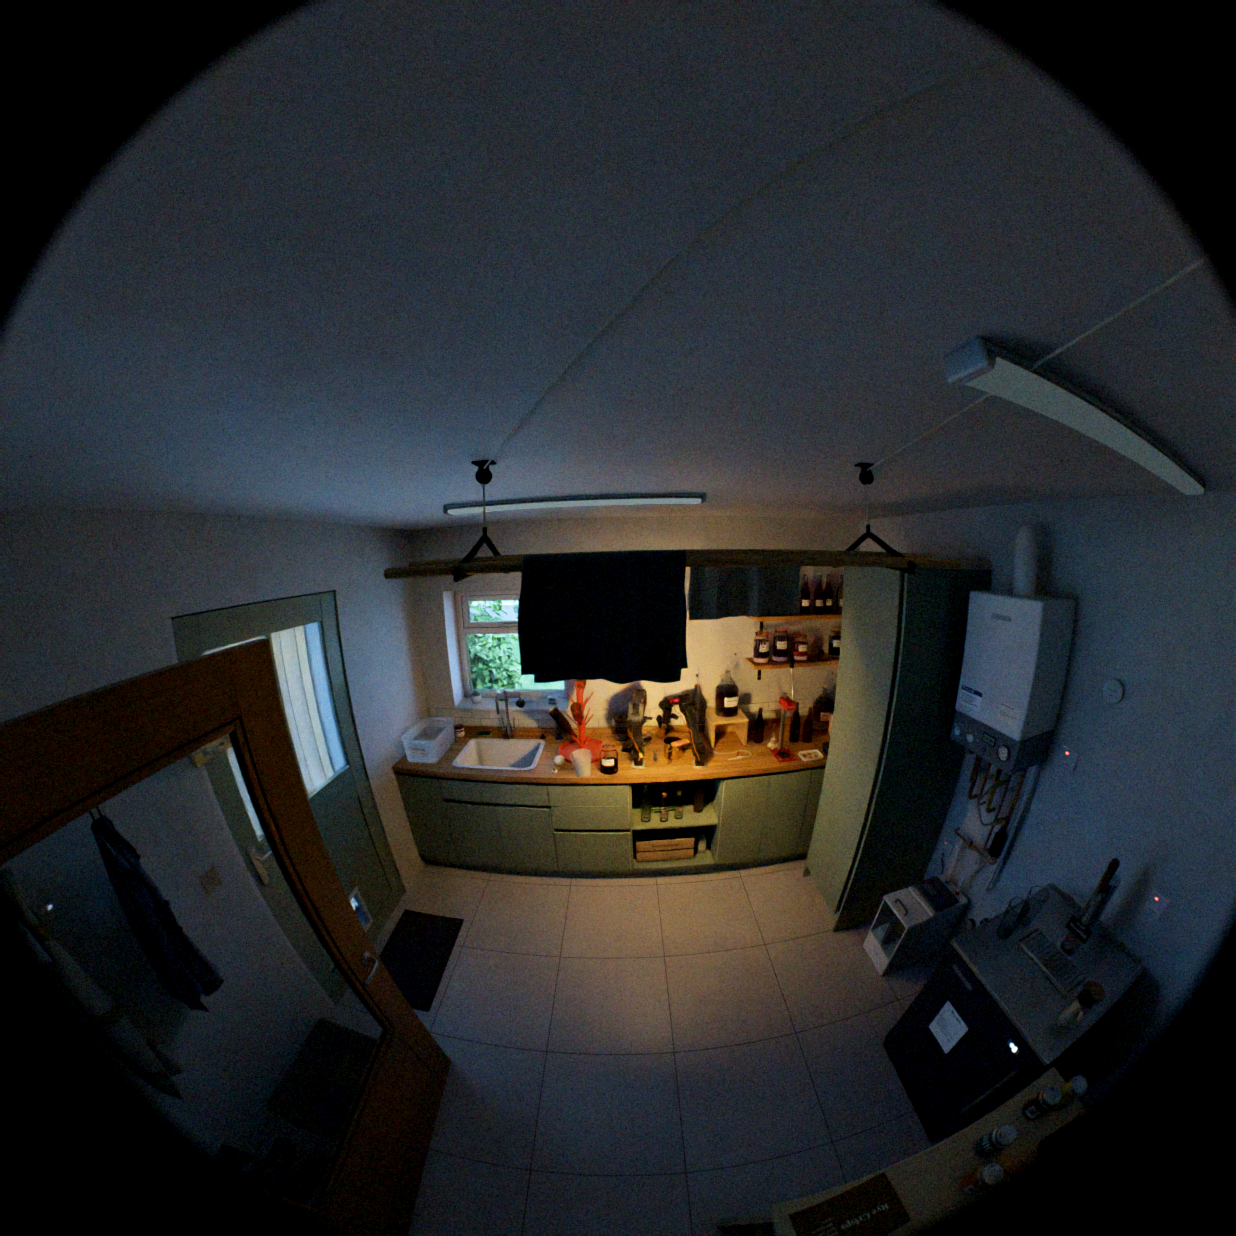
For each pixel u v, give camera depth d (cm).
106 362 14.1
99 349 12.0
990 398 41.9
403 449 77.4
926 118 7.3
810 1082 84.4
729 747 251.3
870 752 165.5
